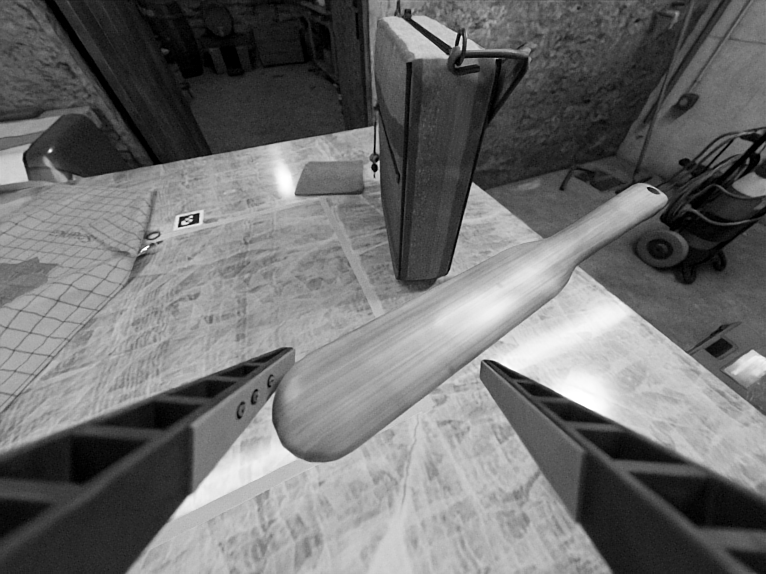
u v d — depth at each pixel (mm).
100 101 934
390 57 264
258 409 72
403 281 427
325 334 366
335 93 3564
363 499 253
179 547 233
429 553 229
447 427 292
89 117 904
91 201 575
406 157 254
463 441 283
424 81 210
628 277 1448
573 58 1555
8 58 804
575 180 2098
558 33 1420
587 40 1522
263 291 415
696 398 309
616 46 1609
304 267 448
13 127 798
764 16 1504
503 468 268
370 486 259
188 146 1490
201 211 552
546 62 1498
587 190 2004
